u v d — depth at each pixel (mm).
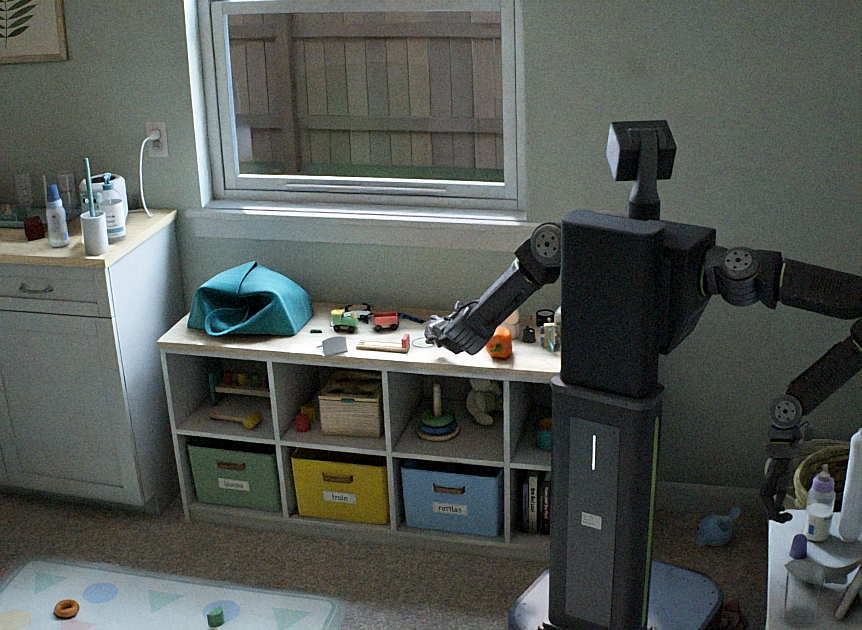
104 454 3464
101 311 3254
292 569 3333
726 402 3392
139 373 3434
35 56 3488
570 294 2318
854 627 2064
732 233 3193
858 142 3005
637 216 2366
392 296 3526
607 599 2515
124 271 3304
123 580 3270
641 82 3095
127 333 3347
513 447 3249
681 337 2392
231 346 3282
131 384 3389
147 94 3465
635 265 2216
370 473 3357
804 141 3043
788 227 3146
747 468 3457
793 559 2287
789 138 3050
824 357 2213
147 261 3438
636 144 2304
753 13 2946
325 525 3446
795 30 2934
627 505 2401
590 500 2446
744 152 3097
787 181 3097
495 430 3384
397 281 3503
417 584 3250
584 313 2316
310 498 3442
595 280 2276
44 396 3438
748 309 3266
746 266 2288
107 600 3178
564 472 2461
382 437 3367
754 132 3069
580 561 2519
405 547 3420
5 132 3642
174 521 3583
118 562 3371
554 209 3297
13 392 3466
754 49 2982
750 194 3138
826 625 2078
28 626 3056
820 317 3220
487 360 3142
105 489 3509
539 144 3234
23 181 3582
